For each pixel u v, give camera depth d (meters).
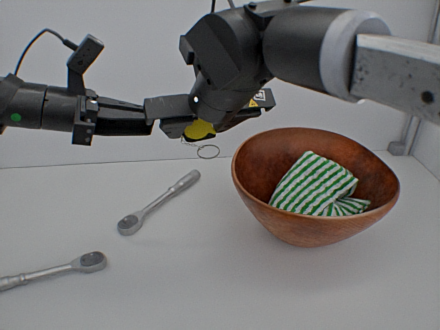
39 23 0.588
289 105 0.797
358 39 0.136
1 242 0.552
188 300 0.476
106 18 0.611
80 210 0.660
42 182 0.747
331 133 0.636
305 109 0.808
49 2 0.564
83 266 0.500
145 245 0.580
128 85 0.715
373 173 0.576
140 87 0.723
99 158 0.826
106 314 0.440
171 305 0.466
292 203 0.522
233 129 0.822
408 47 0.117
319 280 0.511
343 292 0.485
